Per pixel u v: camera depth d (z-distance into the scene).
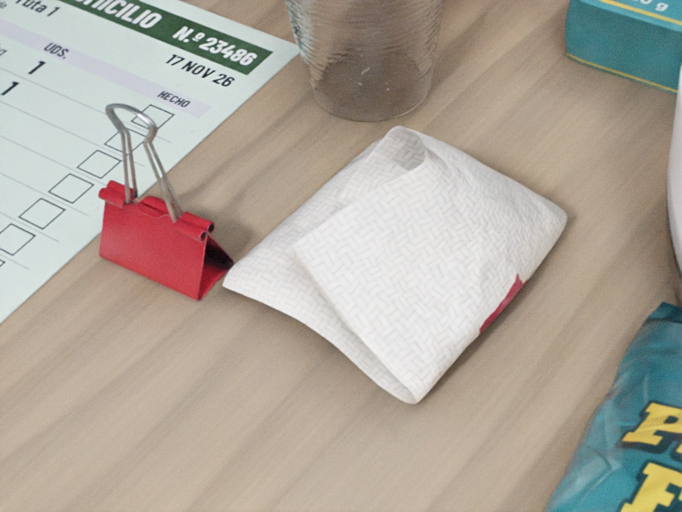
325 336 0.514
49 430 0.507
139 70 0.654
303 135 0.615
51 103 0.640
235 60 0.655
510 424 0.496
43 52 0.668
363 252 0.490
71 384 0.521
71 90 0.646
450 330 0.500
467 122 0.614
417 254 0.493
